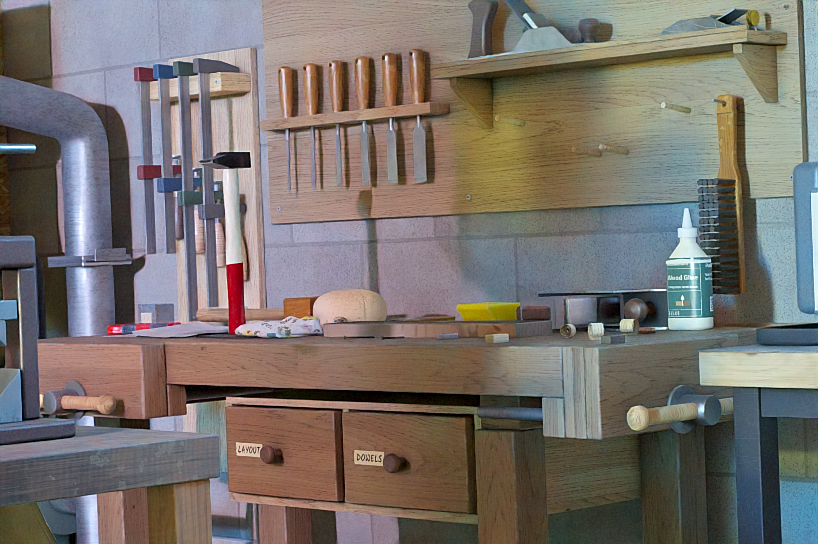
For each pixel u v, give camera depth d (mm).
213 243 4151
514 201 3678
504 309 3341
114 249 4394
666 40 3285
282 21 4110
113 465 1703
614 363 2792
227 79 4141
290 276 4148
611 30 3503
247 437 3429
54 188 4727
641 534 3520
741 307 3352
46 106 4315
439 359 2983
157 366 3432
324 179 4038
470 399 3219
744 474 2595
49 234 4748
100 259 4368
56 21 4697
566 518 3641
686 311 3154
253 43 4204
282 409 3365
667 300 3183
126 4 4506
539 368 2844
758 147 3295
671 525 3275
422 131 3798
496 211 3711
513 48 3666
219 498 4337
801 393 2535
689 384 2906
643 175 3465
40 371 3620
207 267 4140
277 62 4125
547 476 3166
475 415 3075
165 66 4233
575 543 3628
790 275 3281
